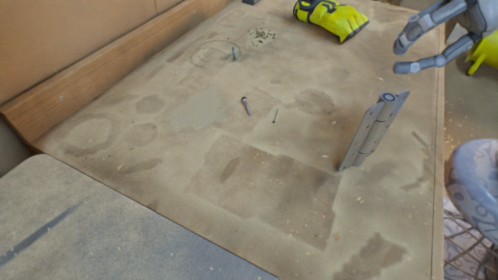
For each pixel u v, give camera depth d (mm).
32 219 293
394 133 513
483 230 634
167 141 474
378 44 741
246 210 393
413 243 372
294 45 717
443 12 360
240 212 391
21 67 428
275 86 594
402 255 360
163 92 563
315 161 460
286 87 593
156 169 434
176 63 636
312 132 505
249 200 404
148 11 620
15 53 414
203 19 780
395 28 812
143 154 453
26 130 444
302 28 784
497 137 1752
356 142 395
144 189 409
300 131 505
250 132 498
